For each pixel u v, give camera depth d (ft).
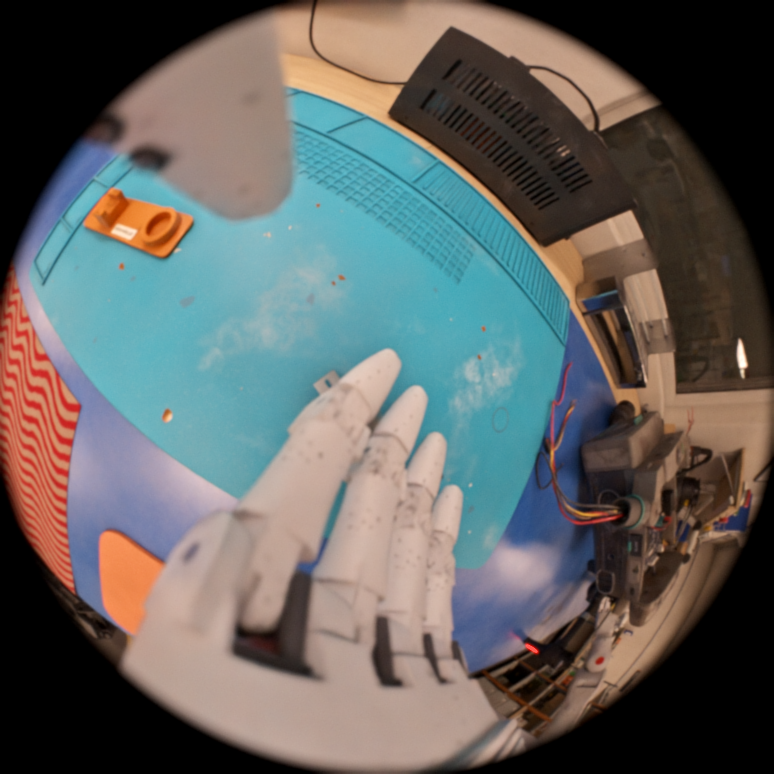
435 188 0.576
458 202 0.608
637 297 0.976
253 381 0.391
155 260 0.302
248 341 0.389
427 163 0.584
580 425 0.862
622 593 0.413
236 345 0.380
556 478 0.591
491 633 0.653
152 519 0.284
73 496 0.173
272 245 0.407
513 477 0.638
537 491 0.711
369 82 0.547
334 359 0.451
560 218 0.632
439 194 0.587
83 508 0.186
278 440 0.403
